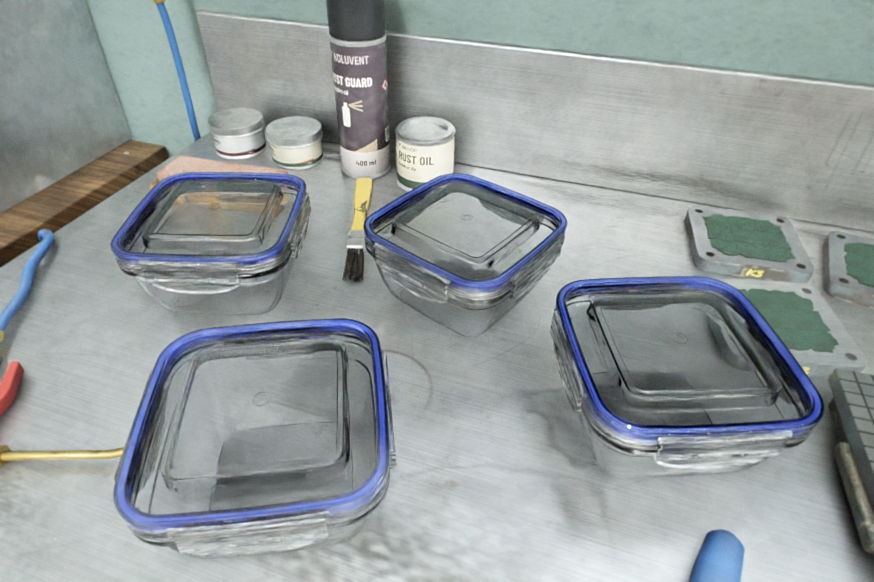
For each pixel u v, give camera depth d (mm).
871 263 585
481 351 503
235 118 777
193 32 807
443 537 372
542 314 542
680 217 679
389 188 725
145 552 362
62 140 841
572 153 717
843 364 475
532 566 358
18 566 354
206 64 832
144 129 947
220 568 354
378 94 679
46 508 384
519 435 434
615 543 370
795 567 359
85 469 407
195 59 833
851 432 405
